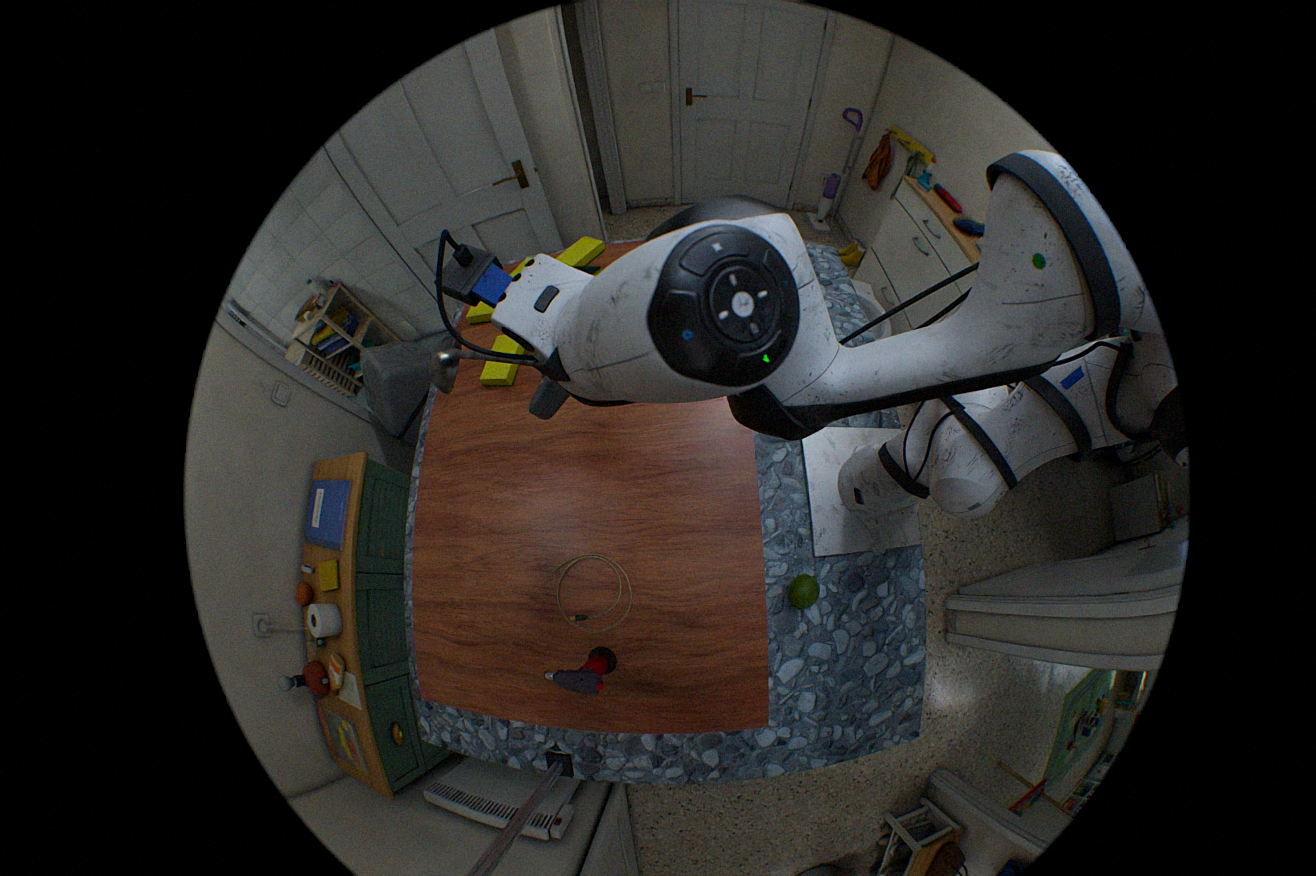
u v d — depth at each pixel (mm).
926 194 883
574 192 1110
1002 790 1066
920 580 631
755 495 673
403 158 540
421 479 685
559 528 659
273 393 513
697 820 1211
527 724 567
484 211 1000
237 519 372
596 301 128
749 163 1728
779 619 621
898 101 759
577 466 688
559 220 1260
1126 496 1301
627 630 616
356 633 656
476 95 419
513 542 653
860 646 604
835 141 1397
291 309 956
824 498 661
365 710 589
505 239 1211
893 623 612
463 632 607
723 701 583
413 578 630
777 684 592
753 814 1215
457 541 652
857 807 1190
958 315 146
